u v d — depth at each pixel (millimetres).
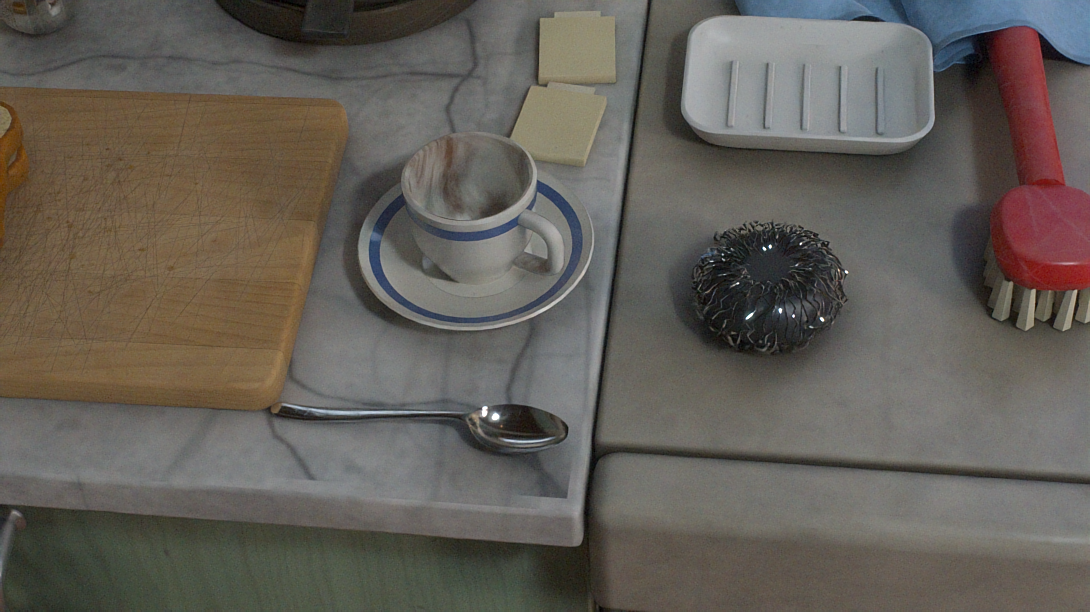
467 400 833
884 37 975
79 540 916
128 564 928
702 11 1016
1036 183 857
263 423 828
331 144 927
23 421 834
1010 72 919
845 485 793
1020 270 828
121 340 841
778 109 953
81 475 813
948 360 838
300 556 903
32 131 942
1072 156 927
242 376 824
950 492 788
